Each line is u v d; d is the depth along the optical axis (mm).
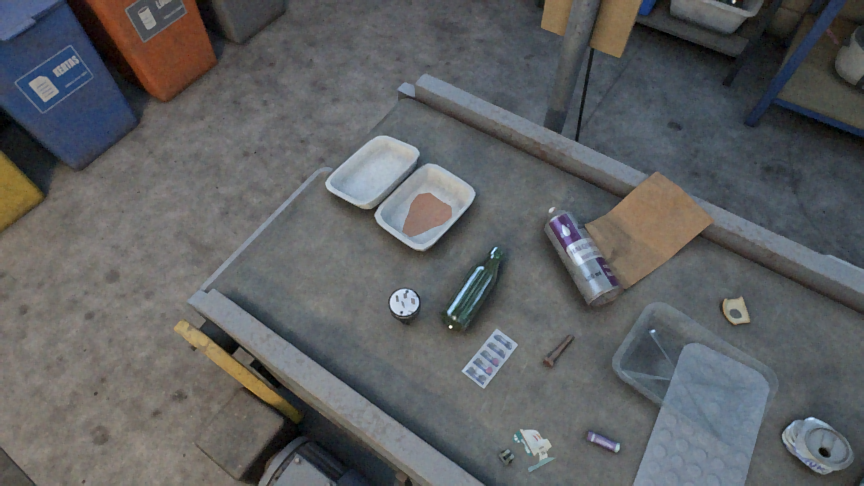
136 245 1932
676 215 949
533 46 2456
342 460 1046
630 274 909
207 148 2173
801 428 767
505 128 1070
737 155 2083
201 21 2248
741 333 865
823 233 1884
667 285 914
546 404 812
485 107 1093
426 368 847
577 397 817
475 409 811
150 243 1935
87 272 1877
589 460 769
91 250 1925
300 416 1000
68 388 1656
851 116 1927
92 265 1892
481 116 1086
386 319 894
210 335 919
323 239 982
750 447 769
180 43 2215
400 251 964
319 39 2523
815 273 879
